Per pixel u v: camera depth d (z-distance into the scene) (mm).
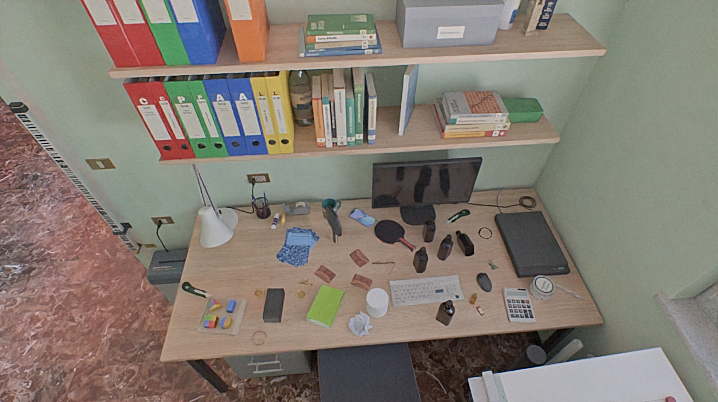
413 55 1279
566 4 1475
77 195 3227
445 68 1643
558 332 1942
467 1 1232
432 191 1956
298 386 2217
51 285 2660
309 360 2191
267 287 1828
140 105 1325
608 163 1649
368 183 2161
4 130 3818
